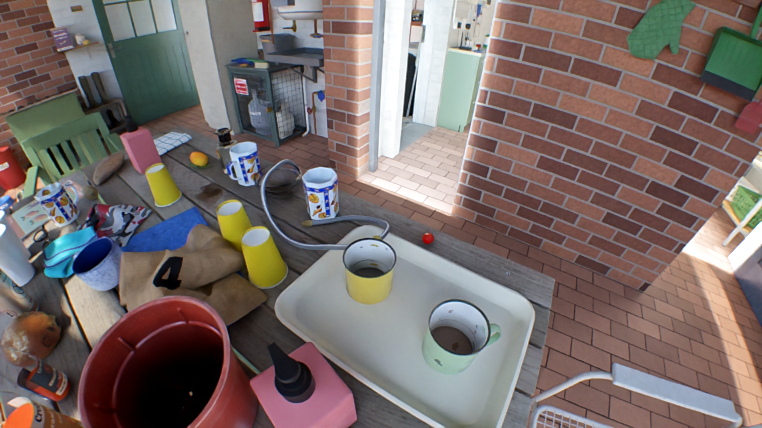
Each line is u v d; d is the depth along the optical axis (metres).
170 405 0.284
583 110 1.138
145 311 0.252
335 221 0.618
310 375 0.226
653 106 0.959
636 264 1.361
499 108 1.348
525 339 0.396
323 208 0.598
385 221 0.598
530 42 1.100
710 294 1.394
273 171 0.658
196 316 0.279
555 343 1.171
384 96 2.128
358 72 1.637
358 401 0.343
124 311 0.392
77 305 0.380
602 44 0.948
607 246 1.412
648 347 1.130
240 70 2.199
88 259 0.414
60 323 0.335
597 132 1.154
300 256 0.538
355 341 0.408
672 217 1.131
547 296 0.497
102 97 2.407
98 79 2.302
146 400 0.247
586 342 1.170
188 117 3.118
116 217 0.544
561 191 1.406
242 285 0.450
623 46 0.907
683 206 1.075
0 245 0.327
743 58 0.649
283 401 0.227
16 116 1.366
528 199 1.537
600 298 1.378
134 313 0.243
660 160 1.048
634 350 1.123
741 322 1.206
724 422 0.790
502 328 0.438
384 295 0.459
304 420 0.219
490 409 0.333
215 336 0.291
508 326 0.441
